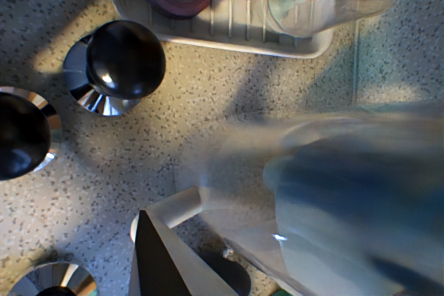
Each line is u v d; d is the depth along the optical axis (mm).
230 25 296
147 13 268
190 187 244
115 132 270
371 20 352
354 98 369
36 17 243
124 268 281
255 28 309
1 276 245
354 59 368
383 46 341
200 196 238
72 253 263
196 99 296
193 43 269
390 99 336
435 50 299
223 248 318
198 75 296
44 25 245
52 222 255
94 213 268
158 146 285
